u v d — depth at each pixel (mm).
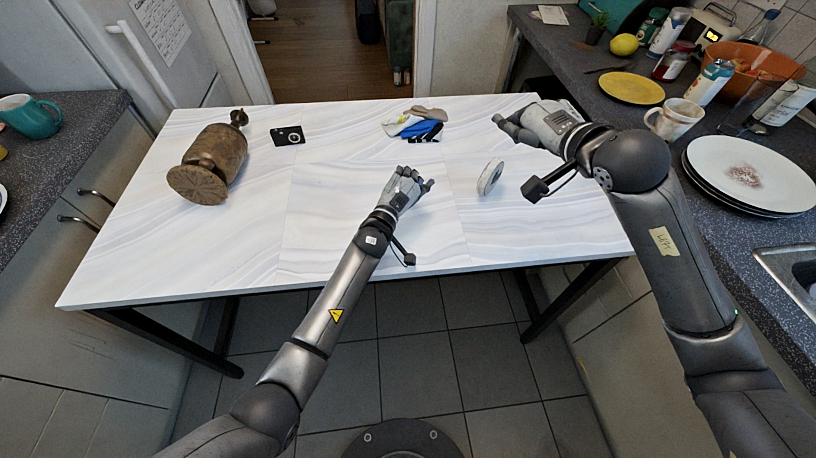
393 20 2388
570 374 1330
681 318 374
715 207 712
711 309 354
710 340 362
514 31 1559
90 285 663
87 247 841
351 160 921
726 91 929
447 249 736
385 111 1078
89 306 650
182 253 716
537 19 1370
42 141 808
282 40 3249
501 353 1377
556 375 1327
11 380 651
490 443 1177
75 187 822
